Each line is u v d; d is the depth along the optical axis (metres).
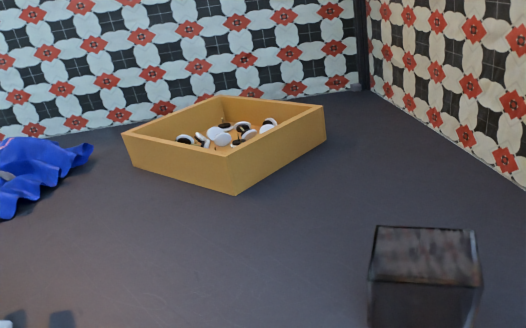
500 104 0.524
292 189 0.590
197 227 0.531
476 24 0.523
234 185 0.584
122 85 0.893
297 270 0.436
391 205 0.525
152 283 0.442
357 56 0.929
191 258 0.475
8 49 0.813
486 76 0.536
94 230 0.551
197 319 0.388
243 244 0.488
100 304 0.420
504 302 0.359
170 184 0.647
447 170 0.587
